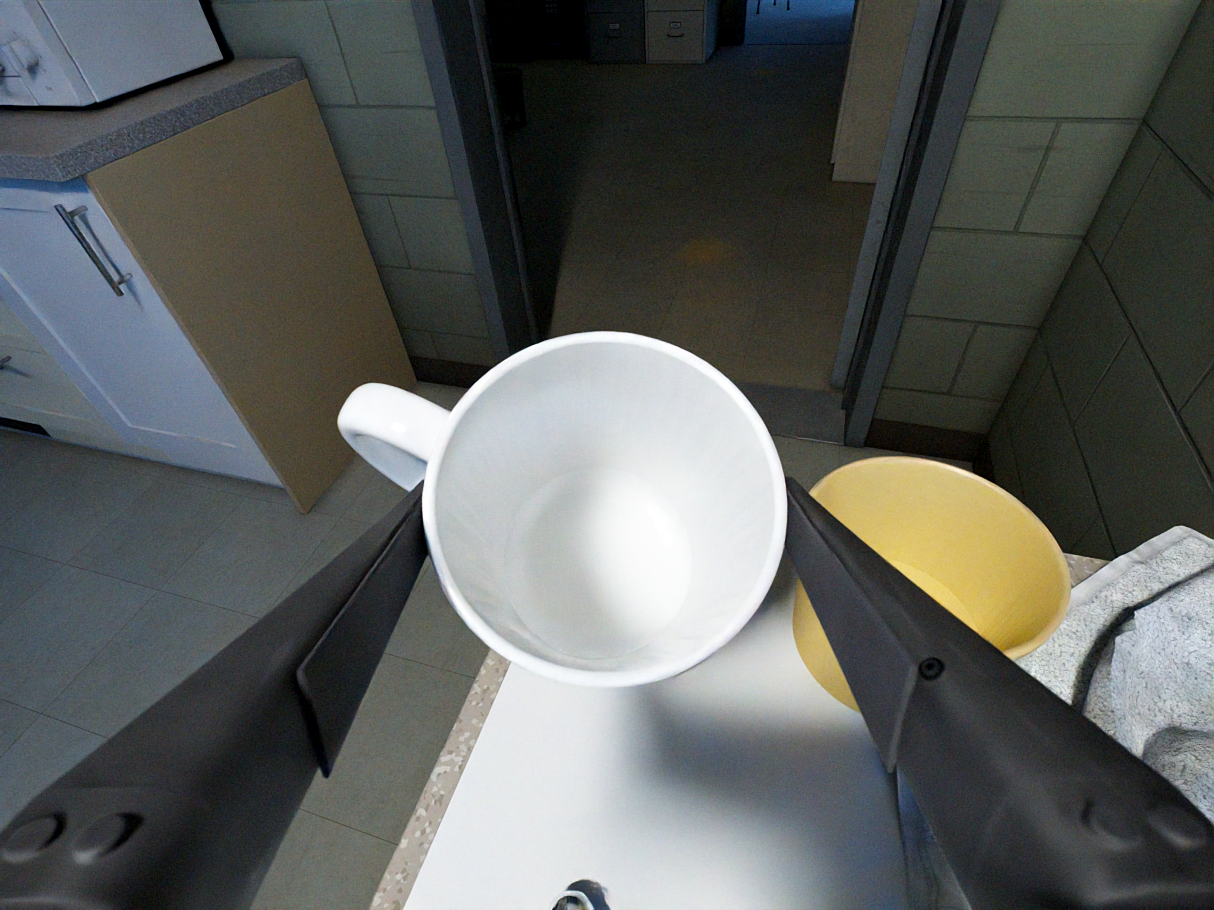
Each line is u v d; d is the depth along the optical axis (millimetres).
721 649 292
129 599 1446
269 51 1376
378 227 1623
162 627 1384
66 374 1472
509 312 1736
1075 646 277
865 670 102
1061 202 1132
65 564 1535
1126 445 909
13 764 1184
